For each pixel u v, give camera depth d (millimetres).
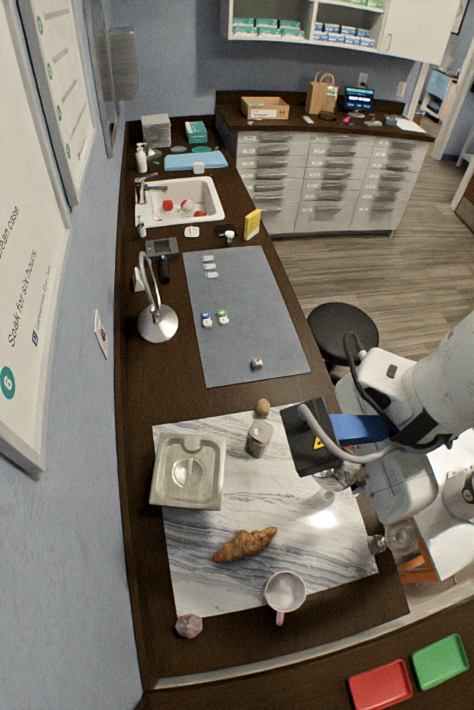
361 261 2605
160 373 1056
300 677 521
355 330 1533
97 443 655
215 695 501
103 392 782
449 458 1040
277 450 923
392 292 2418
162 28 1640
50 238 478
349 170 2221
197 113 2138
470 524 908
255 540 749
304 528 803
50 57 466
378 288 2435
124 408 914
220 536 790
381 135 1996
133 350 1102
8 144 329
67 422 502
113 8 1488
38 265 423
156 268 1327
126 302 1221
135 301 1224
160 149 1994
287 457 912
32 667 232
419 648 539
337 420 336
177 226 1491
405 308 2331
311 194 2348
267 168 2133
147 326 1141
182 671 607
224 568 746
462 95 3308
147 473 879
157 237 1442
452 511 925
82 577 417
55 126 500
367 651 544
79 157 688
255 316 1191
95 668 359
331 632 659
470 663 508
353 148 2082
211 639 652
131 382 1035
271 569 746
